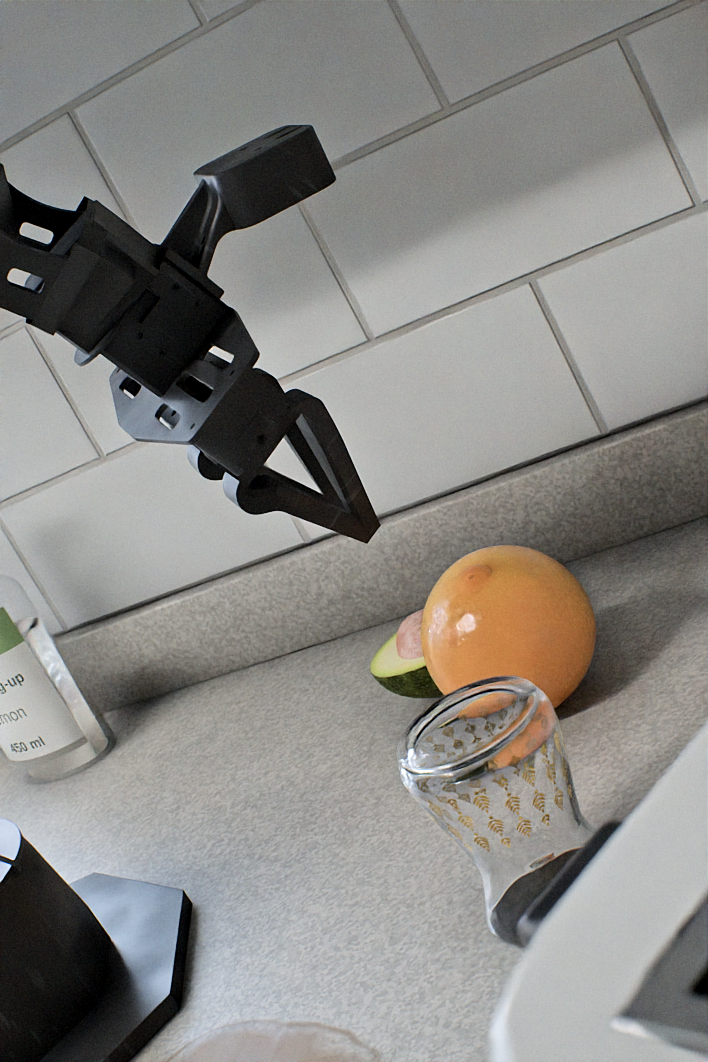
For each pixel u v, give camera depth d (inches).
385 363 32.03
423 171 29.75
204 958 24.71
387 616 34.54
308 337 32.28
